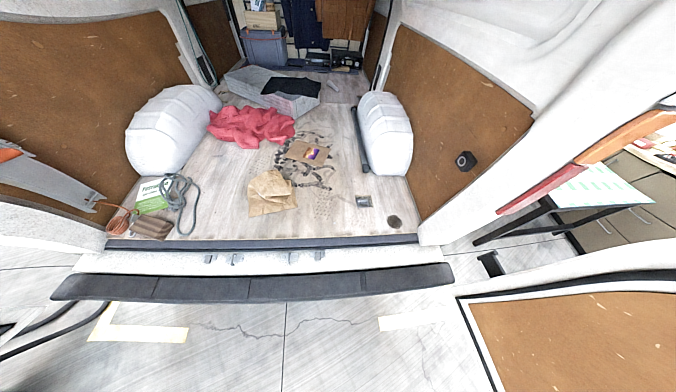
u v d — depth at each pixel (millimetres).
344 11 1328
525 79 344
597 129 223
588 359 249
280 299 593
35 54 420
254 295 586
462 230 590
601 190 940
